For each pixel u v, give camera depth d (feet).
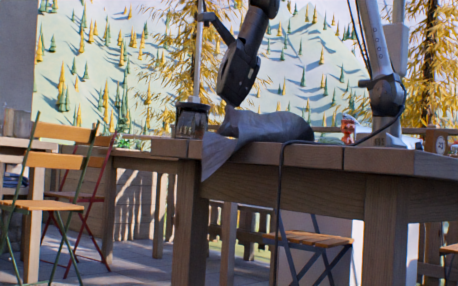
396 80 3.949
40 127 9.150
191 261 4.543
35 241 10.987
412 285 10.381
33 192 10.932
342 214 3.654
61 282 11.637
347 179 3.642
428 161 3.261
